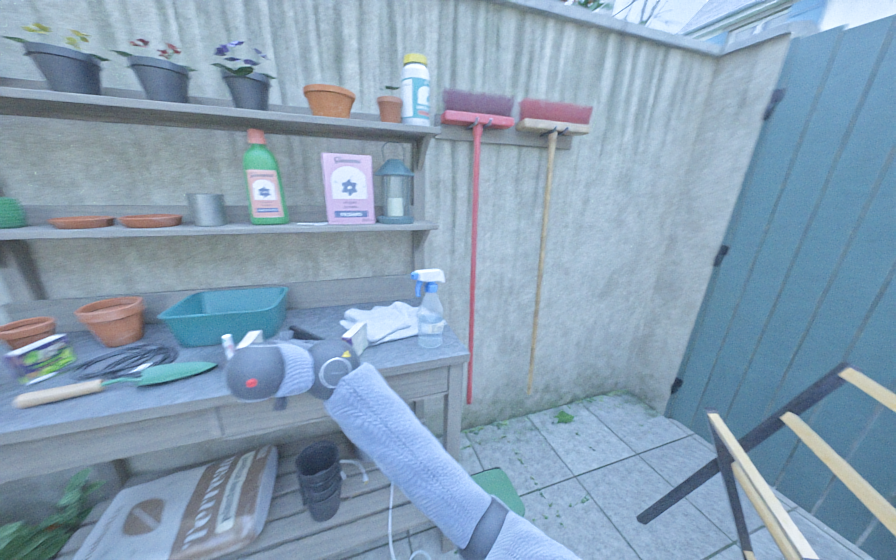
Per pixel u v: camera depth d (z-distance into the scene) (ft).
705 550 3.492
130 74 2.490
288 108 2.744
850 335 3.366
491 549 1.493
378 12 2.900
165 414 1.867
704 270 4.748
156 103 2.103
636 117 4.248
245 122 2.484
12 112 2.212
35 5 2.218
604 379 5.984
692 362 4.980
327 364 1.295
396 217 2.982
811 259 3.605
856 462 3.397
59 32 2.295
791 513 3.921
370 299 3.538
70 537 3.108
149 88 2.148
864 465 3.345
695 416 5.006
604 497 4.072
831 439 3.566
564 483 4.255
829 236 3.456
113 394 1.921
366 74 3.030
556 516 3.821
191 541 2.649
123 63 2.457
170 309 2.467
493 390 5.064
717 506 3.988
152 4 2.405
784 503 4.047
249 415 2.117
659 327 5.524
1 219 2.146
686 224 4.946
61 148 2.497
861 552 3.507
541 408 5.631
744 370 4.317
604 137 4.181
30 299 2.583
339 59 2.918
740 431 4.421
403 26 3.002
